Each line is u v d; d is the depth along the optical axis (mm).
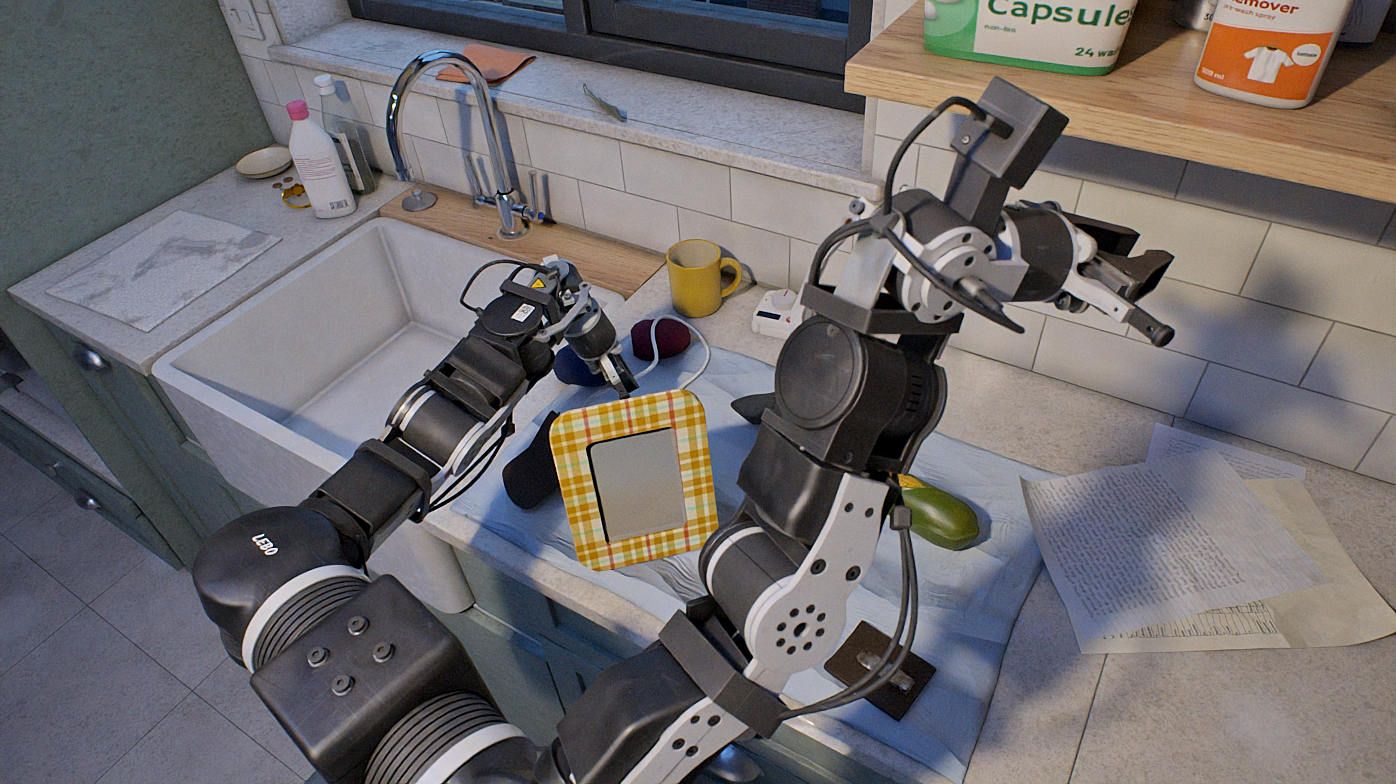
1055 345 1138
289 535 647
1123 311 468
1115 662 860
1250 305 965
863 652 873
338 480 710
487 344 858
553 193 1485
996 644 880
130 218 1654
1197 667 849
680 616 524
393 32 1651
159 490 1896
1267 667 844
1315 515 976
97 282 1487
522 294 892
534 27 1499
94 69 1512
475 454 852
